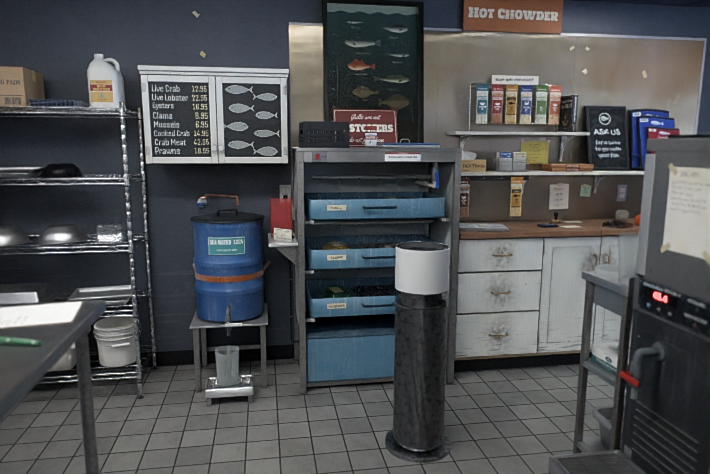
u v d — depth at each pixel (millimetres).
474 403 3034
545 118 3547
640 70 3721
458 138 3594
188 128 3018
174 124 3002
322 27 3314
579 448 2314
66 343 1513
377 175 3337
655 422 1841
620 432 2076
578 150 3745
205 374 3404
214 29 3244
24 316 1684
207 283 3103
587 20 3605
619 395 2048
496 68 3557
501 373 3434
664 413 1807
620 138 3713
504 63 3560
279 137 3105
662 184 1788
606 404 3028
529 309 3383
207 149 3052
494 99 3473
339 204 3025
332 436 2686
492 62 3546
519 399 3084
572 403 3038
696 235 1652
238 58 3293
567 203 3793
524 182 3672
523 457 2511
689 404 1699
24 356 1382
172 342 3514
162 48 3215
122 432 2717
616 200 3852
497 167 3544
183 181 3359
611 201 3849
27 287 3085
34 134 3181
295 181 3248
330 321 3388
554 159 3727
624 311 2001
